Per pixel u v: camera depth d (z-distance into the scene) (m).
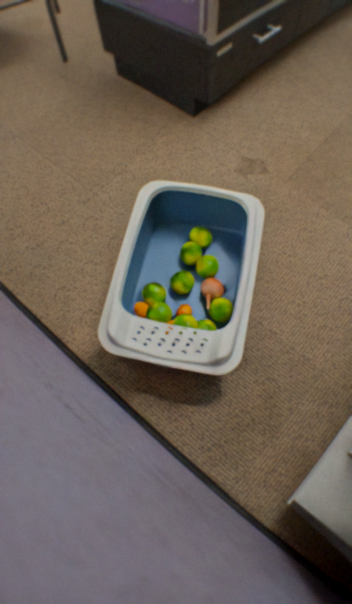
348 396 0.970
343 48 1.453
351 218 1.153
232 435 0.946
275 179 1.208
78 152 1.270
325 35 1.487
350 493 0.784
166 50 1.105
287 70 1.397
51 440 0.332
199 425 0.956
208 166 1.232
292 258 1.109
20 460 0.248
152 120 1.311
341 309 1.052
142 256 1.097
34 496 0.219
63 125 1.318
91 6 1.608
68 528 0.216
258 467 0.917
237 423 0.955
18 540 0.167
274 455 0.926
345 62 1.418
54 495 0.242
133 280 1.049
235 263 1.106
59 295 1.089
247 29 1.038
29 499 0.211
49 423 0.371
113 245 1.140
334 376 0.989
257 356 1.013
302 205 1.172
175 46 1.064
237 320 0.837
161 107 1.333
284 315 1.050
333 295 1.067
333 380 0.985
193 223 1.152
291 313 1.052
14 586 0.134
